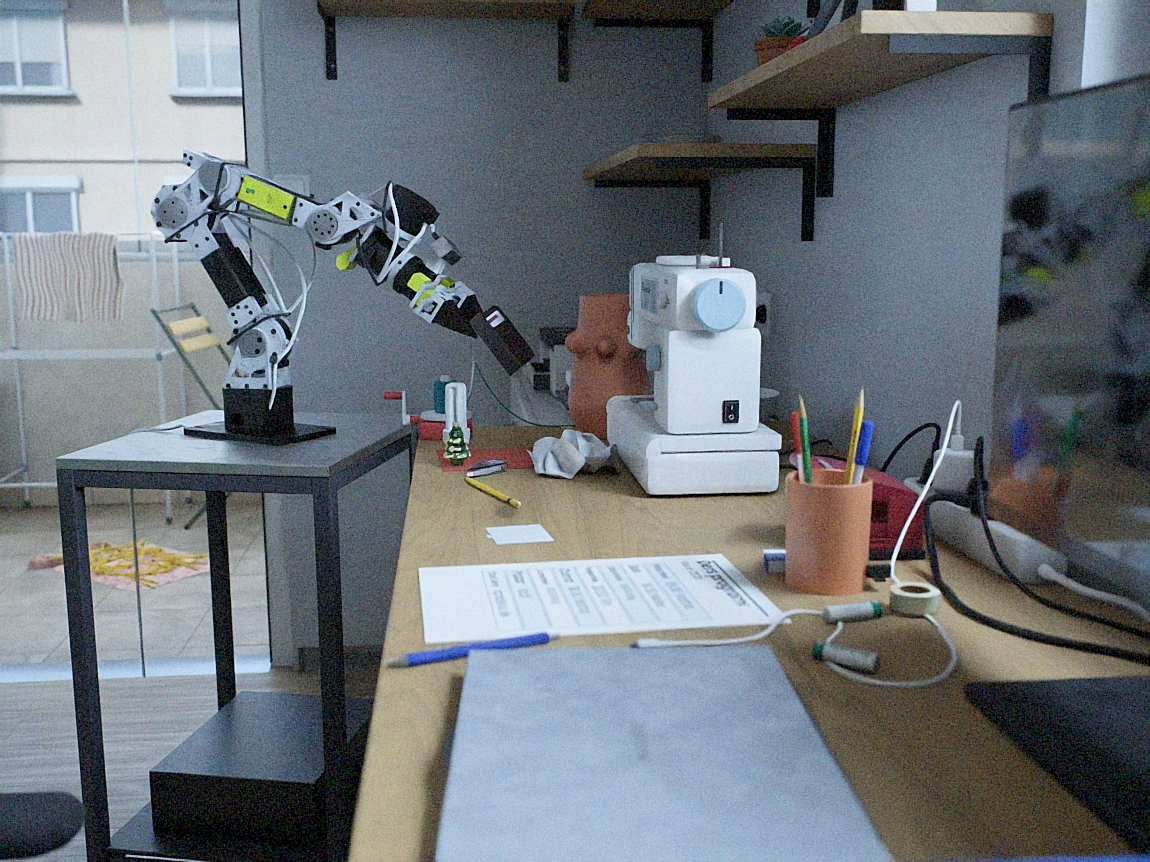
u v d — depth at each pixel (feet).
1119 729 2.387
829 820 1.977
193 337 15.235
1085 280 2.600
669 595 3.402
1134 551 2.434
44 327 15.026
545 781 2.122
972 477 4.028
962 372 4.652
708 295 4.446
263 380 5.903
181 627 10.583
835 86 5.220
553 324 9.273
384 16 8.731
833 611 3.138
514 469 5.250
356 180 8.940
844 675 2.787
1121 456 2.474
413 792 2.216
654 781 2.120
